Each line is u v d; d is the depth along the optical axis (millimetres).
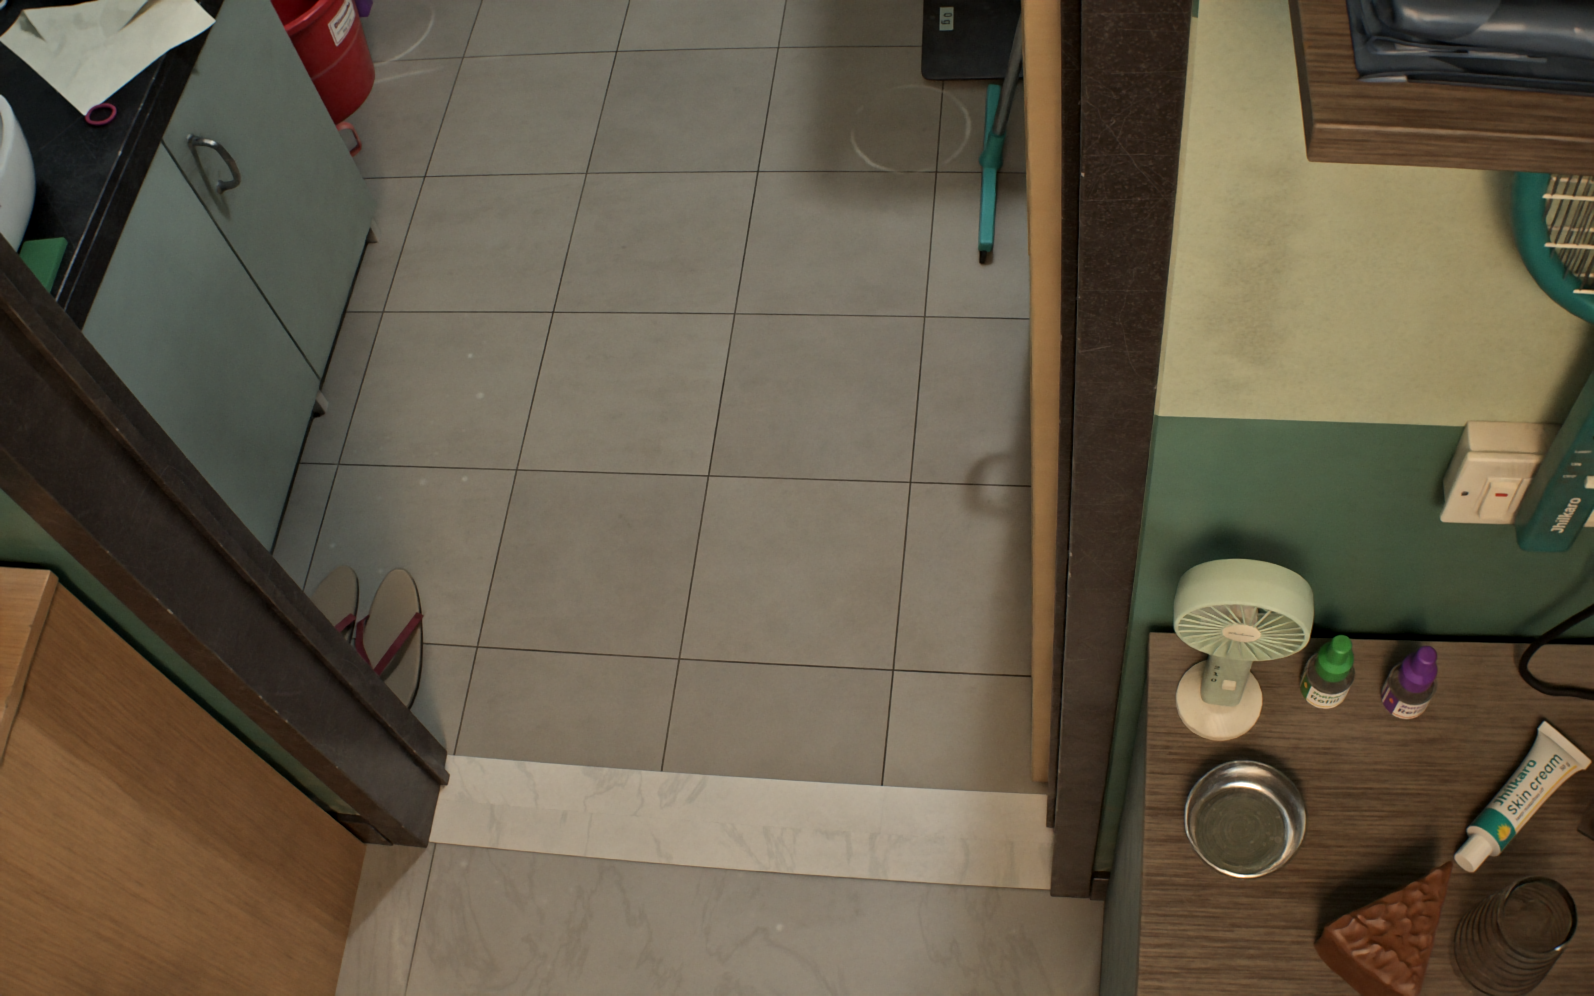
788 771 2138
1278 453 1029
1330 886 1129
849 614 2242
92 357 1352
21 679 1386
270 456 2330
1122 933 1467
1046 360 1220
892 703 2165
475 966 2059
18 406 1248
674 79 2822
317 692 1817
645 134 2762
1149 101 748
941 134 2665
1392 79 469
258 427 2290
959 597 2230
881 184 2627
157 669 1634
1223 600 1035
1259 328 912
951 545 2273
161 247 2006
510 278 2641
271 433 2331
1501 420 959
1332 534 1114
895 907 2021
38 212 1853
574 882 2100
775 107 2750
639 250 2630
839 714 2168
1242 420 1000
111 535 1393
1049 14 907
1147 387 964
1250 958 1112
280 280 2337
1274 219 826
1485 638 1233
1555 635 1122
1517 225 716
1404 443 998
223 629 1600
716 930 2040
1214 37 718
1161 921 1137
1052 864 1875
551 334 2569
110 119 1911
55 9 2034
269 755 1903
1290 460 1035
